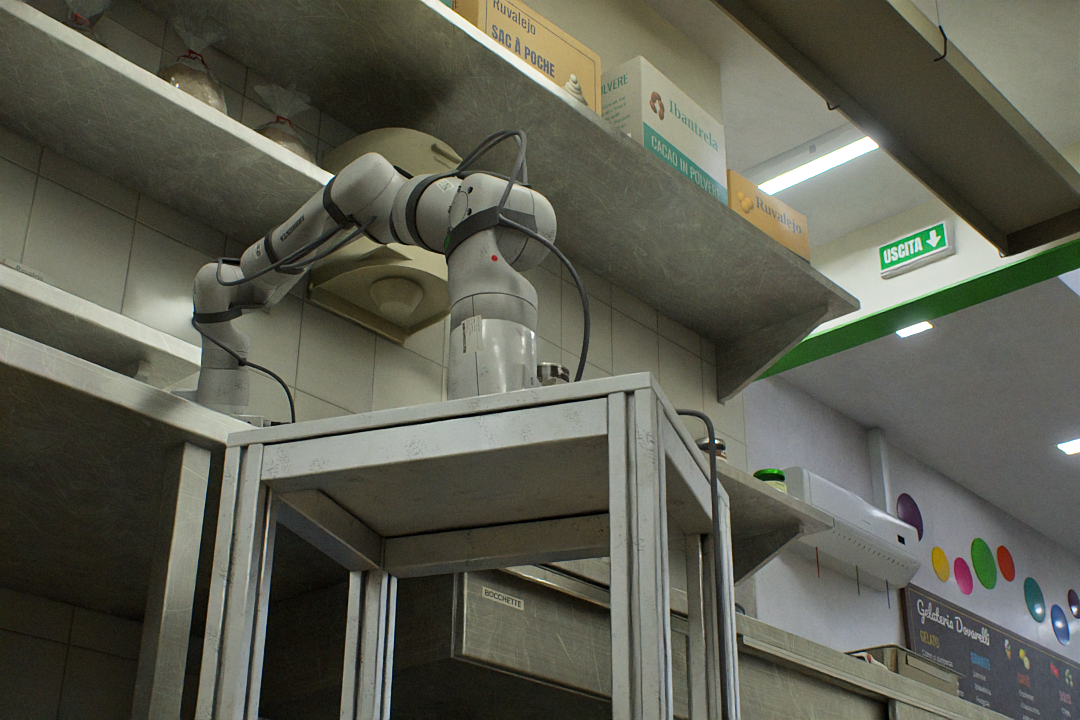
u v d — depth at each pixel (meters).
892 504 7.261
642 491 1.171
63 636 2.267
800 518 3.606
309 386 2.828
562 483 1.410
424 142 2.939
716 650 1.373
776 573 6.350
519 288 1.458
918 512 7.610
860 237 5.511
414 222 1.675
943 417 7.317
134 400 1.607
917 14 3.895
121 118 2.429
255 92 2.955
